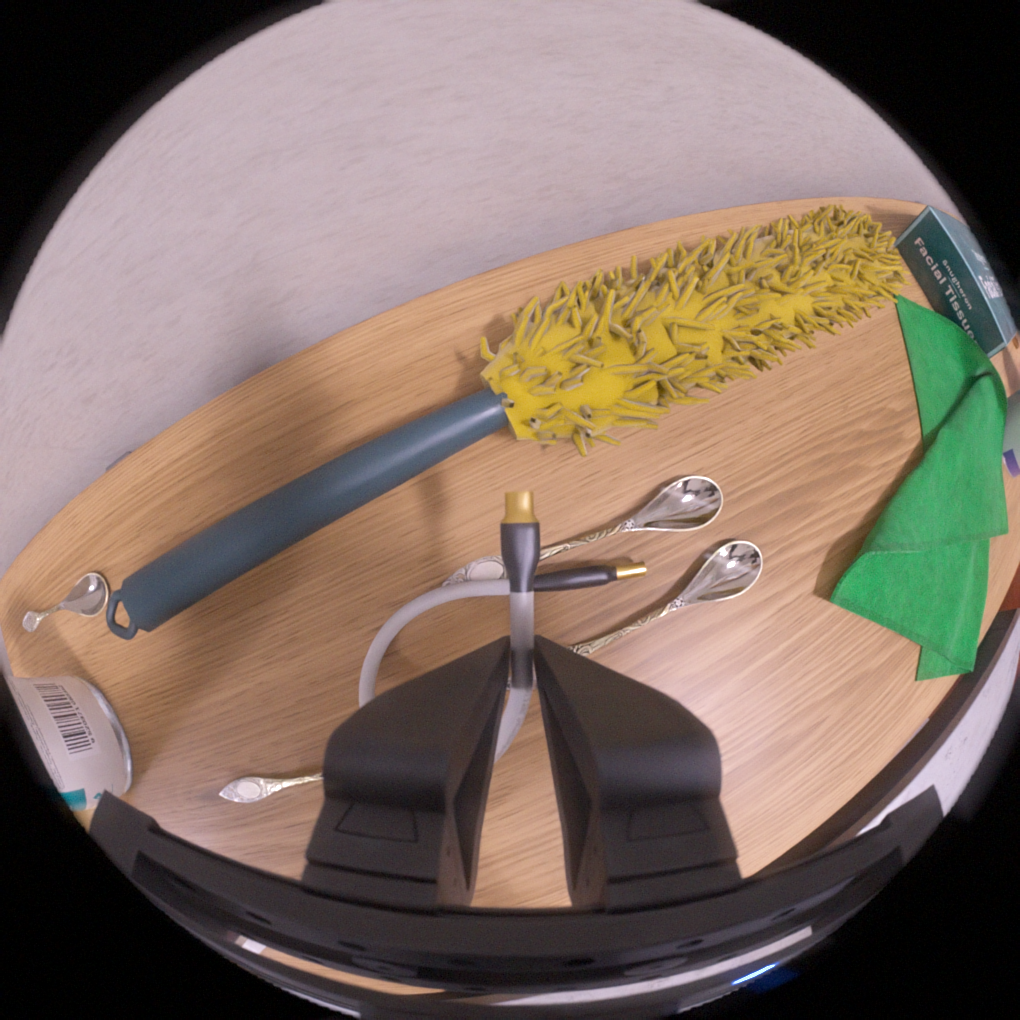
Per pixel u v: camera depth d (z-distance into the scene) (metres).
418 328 0.216
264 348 0.223
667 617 0.197
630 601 0.198
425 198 0.180
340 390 0.209
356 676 0.188
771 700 0.192
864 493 0.212
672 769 0.062
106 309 0.132
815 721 0.191
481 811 0.094
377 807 0.062
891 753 0.187
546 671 0.114
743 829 0.180
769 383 0.219
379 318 0.216
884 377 0.226
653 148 0.196
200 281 0.157
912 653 0.198
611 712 0.079
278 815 0.174
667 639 0.196
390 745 0.066
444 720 0.077
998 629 0.266
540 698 0.127
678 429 0.212
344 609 0.193
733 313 0.185
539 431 0.178
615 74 0.138
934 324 0.232
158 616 0.153
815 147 0.213
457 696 0.088
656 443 0.210
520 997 0.179
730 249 0.193
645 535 0.203
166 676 0.182
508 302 0.220
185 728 0.178
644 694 0.086
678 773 0.062
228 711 0.182
